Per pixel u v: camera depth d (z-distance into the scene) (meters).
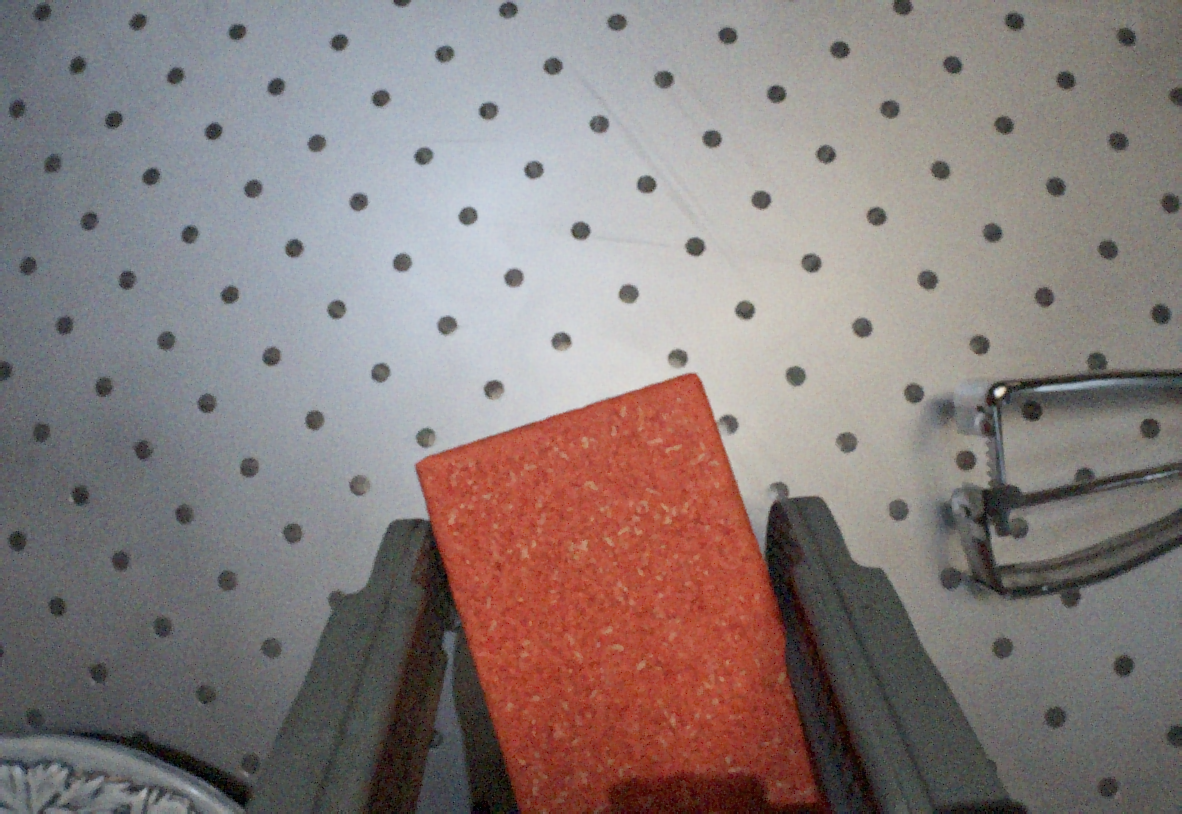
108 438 0.183
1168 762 0.164
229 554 0.179
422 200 0.185
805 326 0.177
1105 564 0.161
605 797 0.126
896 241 0.178
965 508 0.156
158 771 0.159
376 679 0.102
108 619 0.179
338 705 0.097
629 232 0.181
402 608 0.115
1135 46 0.180
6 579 0.181
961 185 0.179
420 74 0.188
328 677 0.102
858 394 0.175
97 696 0.177
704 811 0.125
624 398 0.134
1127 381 0.151
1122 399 0.172
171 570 0.179
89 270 0.187
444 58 0.194
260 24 0.191
